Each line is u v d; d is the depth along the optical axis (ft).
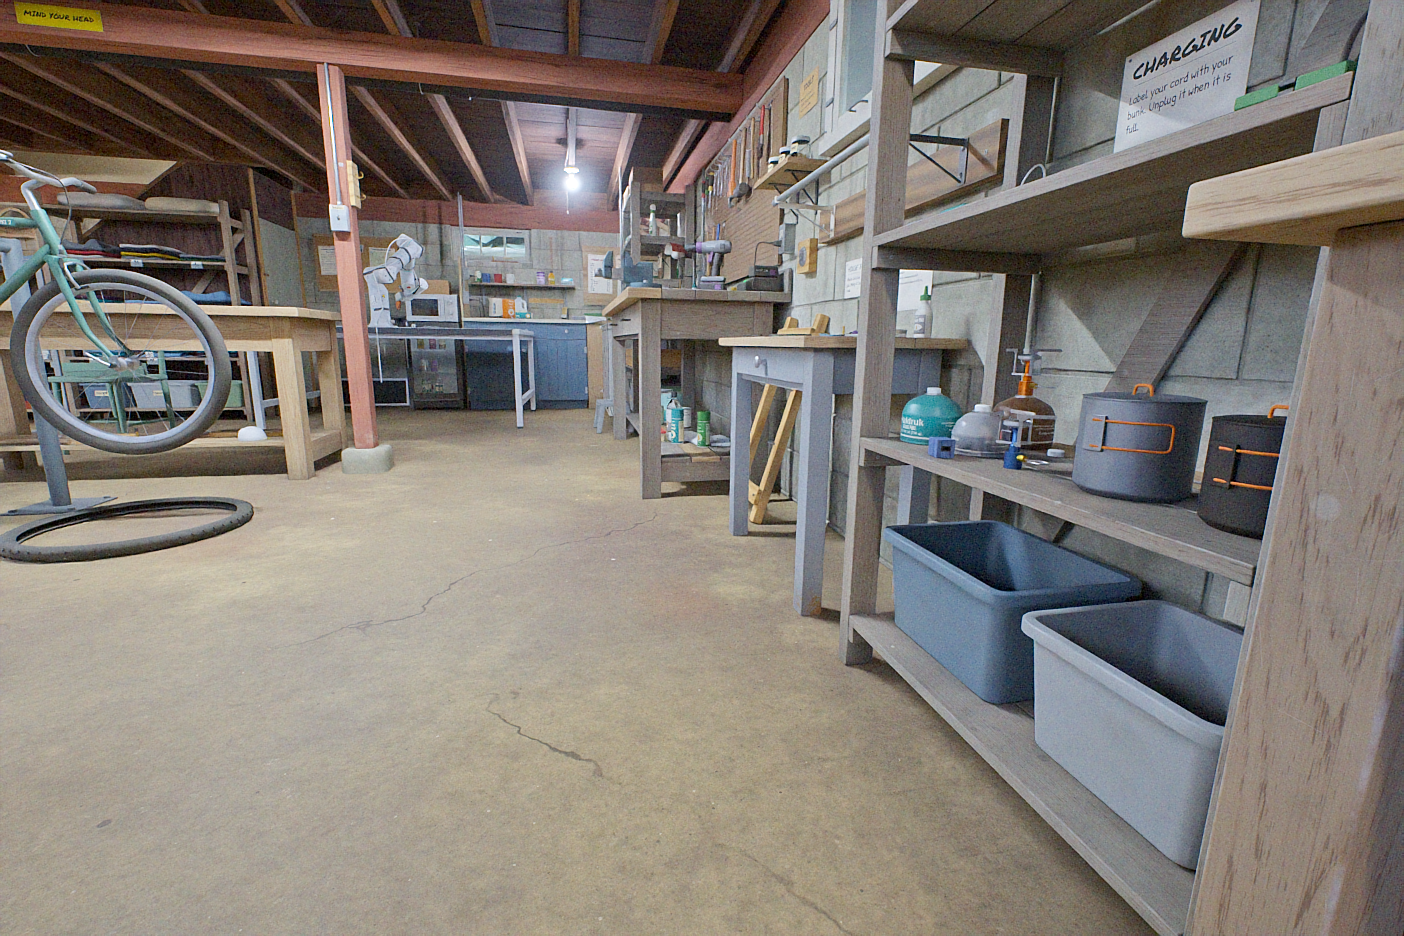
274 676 4.046
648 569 6.041
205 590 5.409
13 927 2.309
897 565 3.902
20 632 4.603
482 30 9.048
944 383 5.092
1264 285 2.736
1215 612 2.987
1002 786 3.115
